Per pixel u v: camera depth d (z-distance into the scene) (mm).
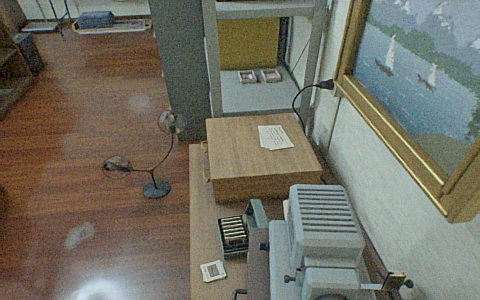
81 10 4820
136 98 3007
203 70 2056
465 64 440
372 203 853
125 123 2669
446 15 466
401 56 579
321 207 503
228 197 964
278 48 1708
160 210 1906
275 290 494
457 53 452
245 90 1330
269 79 1377
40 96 3069
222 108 1177
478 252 519
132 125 2644
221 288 768
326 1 948
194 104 2230
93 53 3922
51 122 2700
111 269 1605
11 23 4470
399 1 569
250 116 1151
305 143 1017
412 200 677
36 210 1924
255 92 1315
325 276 431
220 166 936
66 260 1650
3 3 4328
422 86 532
